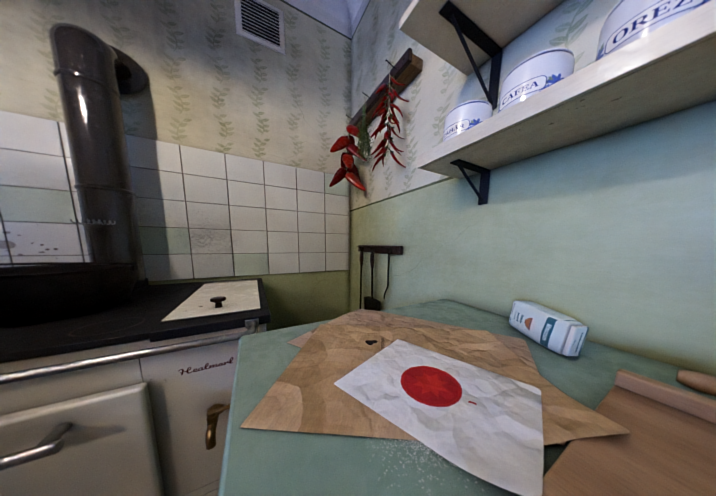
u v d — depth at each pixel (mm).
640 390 217
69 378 353
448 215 631
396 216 858
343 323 434
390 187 883
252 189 975
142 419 387
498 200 502
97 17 694
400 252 824
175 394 431
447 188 629
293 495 137
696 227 280
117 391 372
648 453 156
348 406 211
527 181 447
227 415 486
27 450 290
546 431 180
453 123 452
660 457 153
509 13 401
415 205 755
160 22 766
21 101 644
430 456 164
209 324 428
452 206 617
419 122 714
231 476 148
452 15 400
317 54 1045
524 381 252
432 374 263
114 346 376
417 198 744
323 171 1140
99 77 612
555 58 313
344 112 1154
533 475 141
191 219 878
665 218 301
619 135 334
